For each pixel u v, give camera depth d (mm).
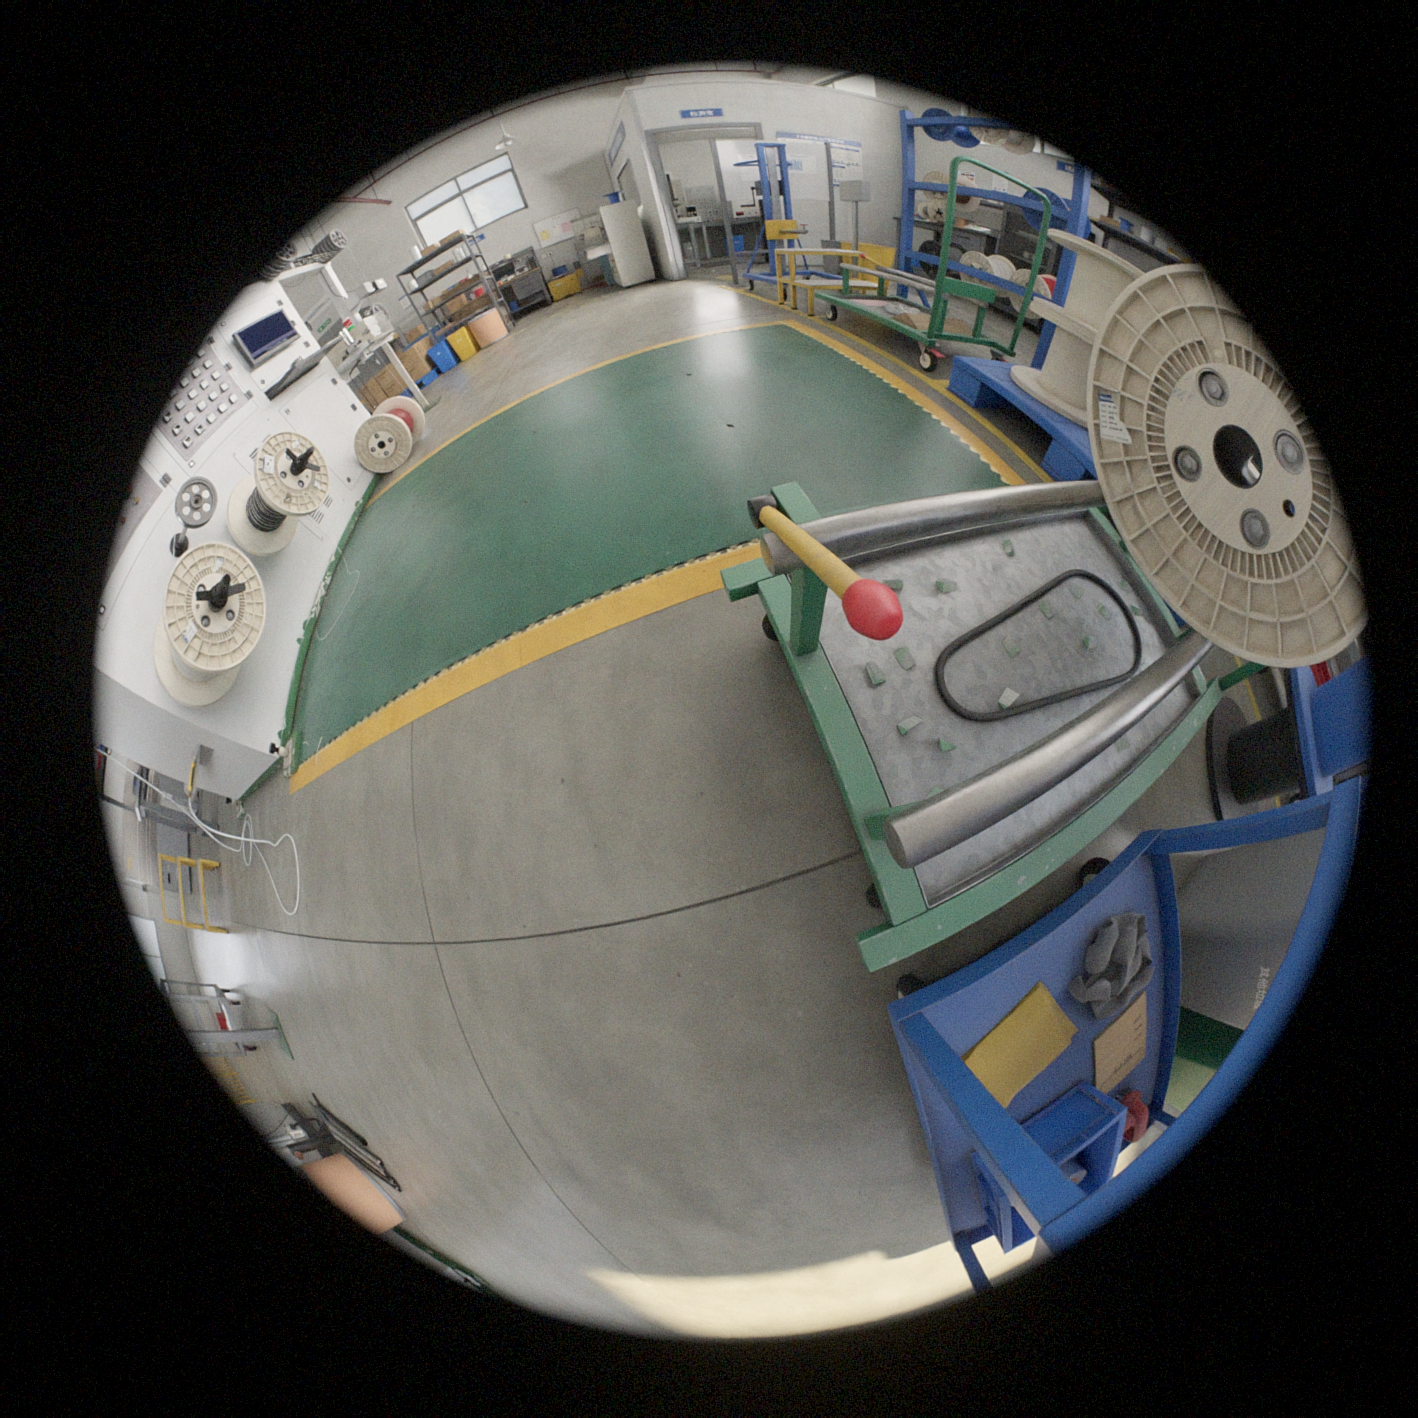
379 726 675
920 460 738
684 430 873
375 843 573
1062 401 605
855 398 868
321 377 636
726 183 873
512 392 1343
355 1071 326
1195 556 163
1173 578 204
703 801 538
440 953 481
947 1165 176
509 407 1233
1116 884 289
